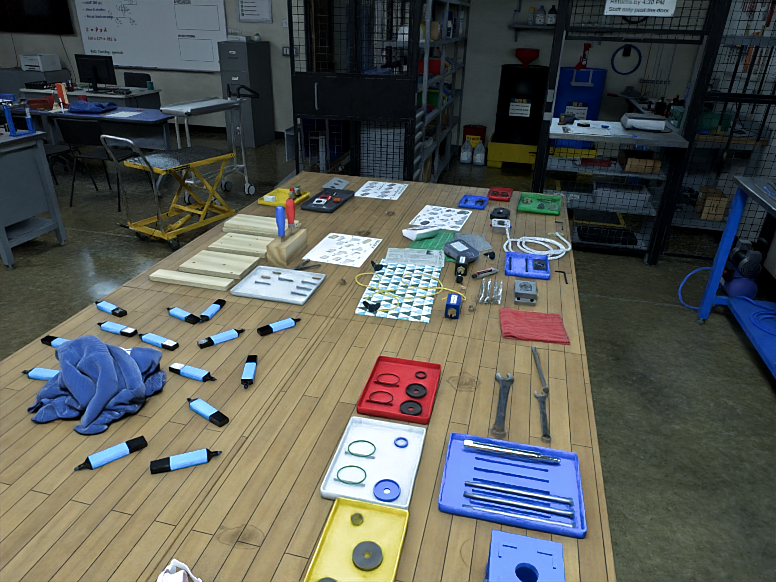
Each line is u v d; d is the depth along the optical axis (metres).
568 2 3.646
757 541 1.997
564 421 1.189
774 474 2.299
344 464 1.054
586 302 3.662
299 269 1.844
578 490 1.006
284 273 1.819
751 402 2.735
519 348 1.448
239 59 7.083
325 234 2.159
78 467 1.018
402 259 1.948
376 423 1.148
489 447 1.079
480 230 2.247
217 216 4.567
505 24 6.800
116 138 3.821
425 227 2.163
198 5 7.600
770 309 3.196
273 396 1.239
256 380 1.291
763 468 2.328
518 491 0.993
